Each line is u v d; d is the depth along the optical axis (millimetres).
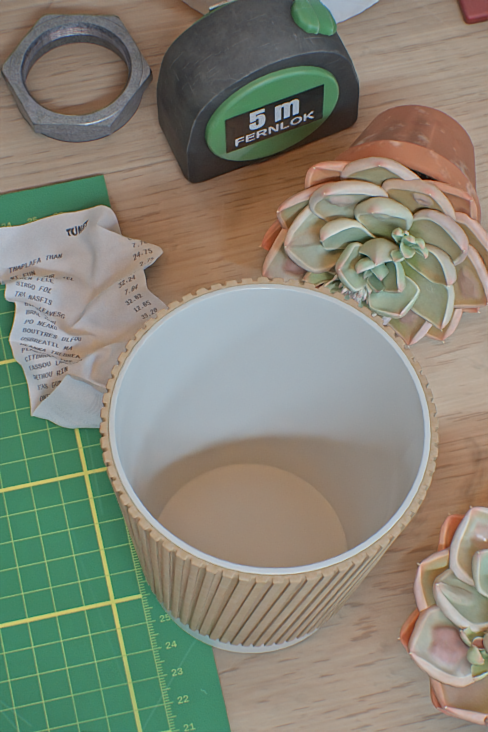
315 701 742
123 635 749
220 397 734
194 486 769
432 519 770
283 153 836
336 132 839
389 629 752
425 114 792
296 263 774
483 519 697
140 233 822
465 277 772
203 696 739
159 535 645
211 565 642
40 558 761
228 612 684
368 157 767
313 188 762
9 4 868
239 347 711
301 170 833
